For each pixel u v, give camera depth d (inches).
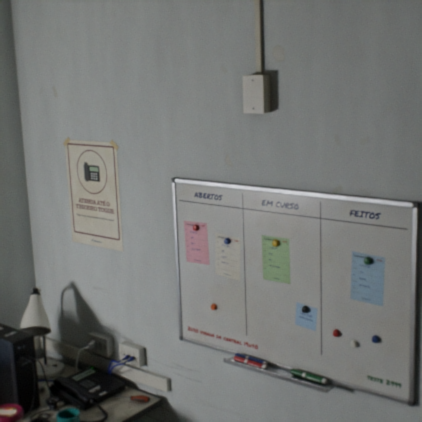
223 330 97.97
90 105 107.44
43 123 115.18
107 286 112.37
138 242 106.14
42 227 120.23
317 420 91.16
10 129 117.20
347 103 80.64
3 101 115.66
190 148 96.49
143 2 97.16
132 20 99.02
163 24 95.62
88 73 106.48
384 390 83.68
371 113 79.02
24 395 104.04
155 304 106.21
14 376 102.73
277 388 94.36
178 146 97.79
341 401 88.32
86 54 106.02
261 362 93.42
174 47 95.12
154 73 98.19
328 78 81.59
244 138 90.53
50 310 122.97
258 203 90.40
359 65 78.91
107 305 113.19
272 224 89.61
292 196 86.98
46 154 116.10
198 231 97.63
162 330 106.25
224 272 95.99
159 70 97.51
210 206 95.49
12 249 119.74
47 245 120.24
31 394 105.00
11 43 115.80
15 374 102.48
